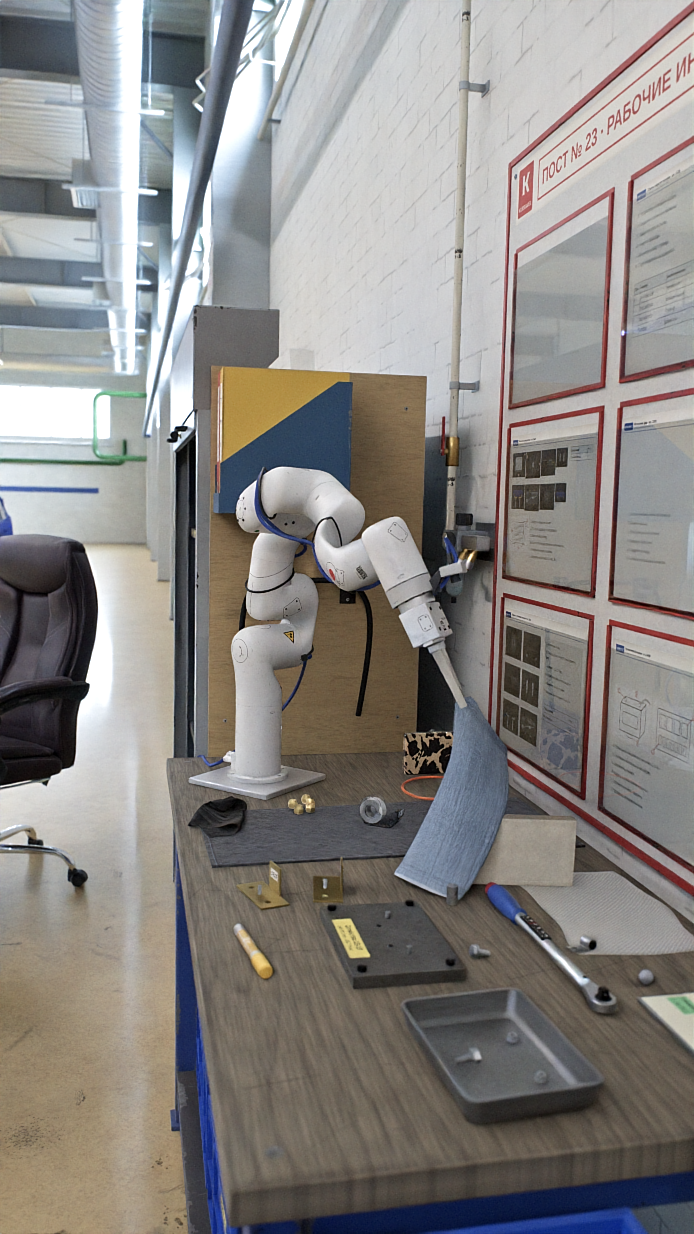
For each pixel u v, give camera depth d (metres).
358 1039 1.119
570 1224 0.885
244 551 2.464
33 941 3.332
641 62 1.659
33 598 3.927
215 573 2.455
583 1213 0.899
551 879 1.583
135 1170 2.203
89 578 3.825
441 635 1.578
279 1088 1.022
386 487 2.517
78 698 3.755
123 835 4.407
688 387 1.522
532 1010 1.139
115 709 7.043
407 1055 1.089
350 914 1.421
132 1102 2.453
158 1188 2.146
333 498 1.801
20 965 3.159
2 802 4.841
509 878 1.584
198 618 2.479
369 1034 1.130
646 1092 1.028
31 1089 2.496
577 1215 0.896
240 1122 0.964
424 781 2.176
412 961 1.278
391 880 1.597
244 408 2.289
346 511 1.790
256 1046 1.100
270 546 2.031
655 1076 1.058
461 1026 1.149
